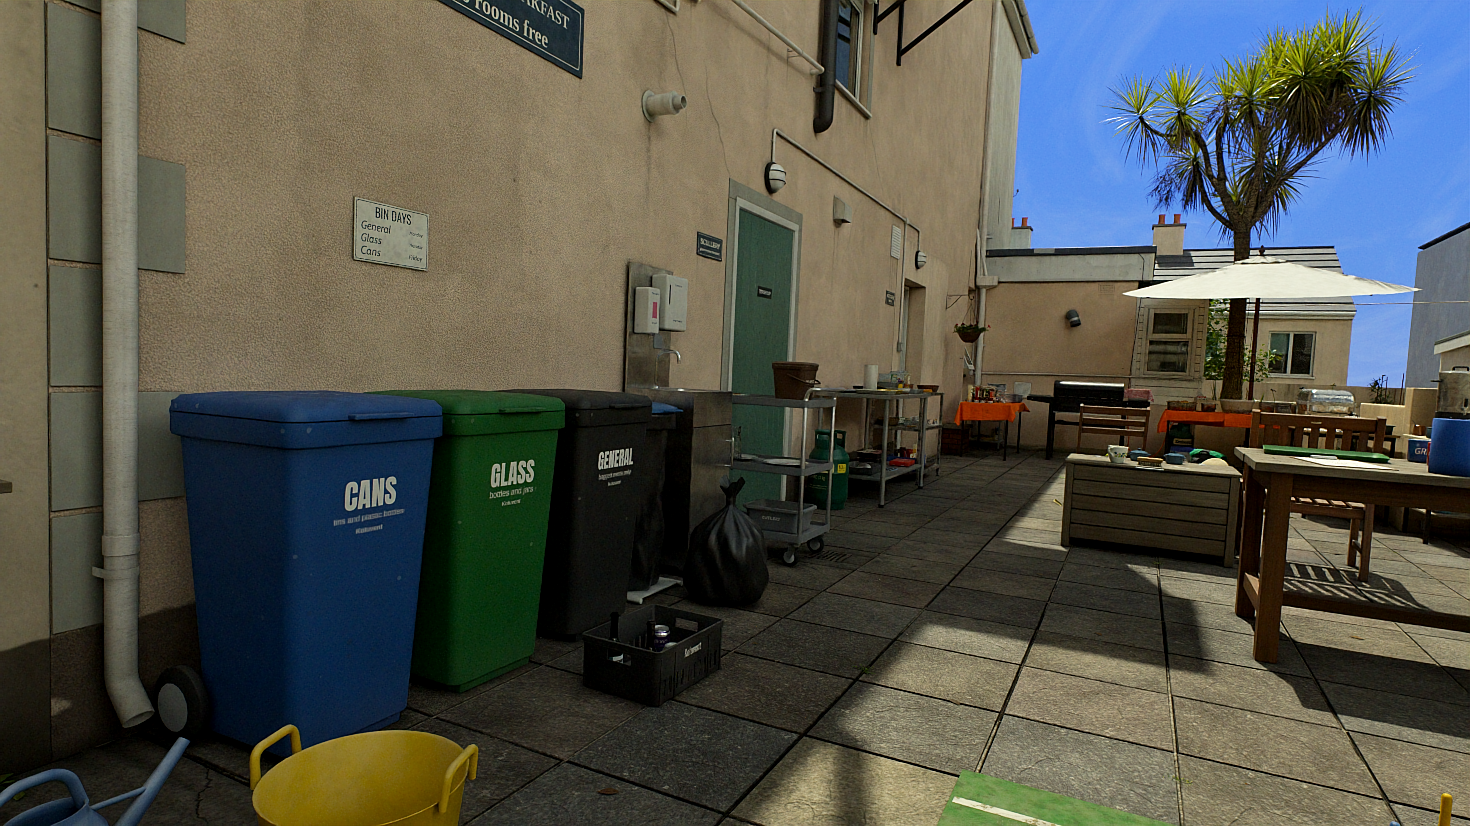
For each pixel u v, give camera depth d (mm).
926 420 7147
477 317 3079
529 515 2579
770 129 5286
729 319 4934
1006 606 3606
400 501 2118
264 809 1375
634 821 1789
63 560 1928
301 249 2422
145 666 2113
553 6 3332
